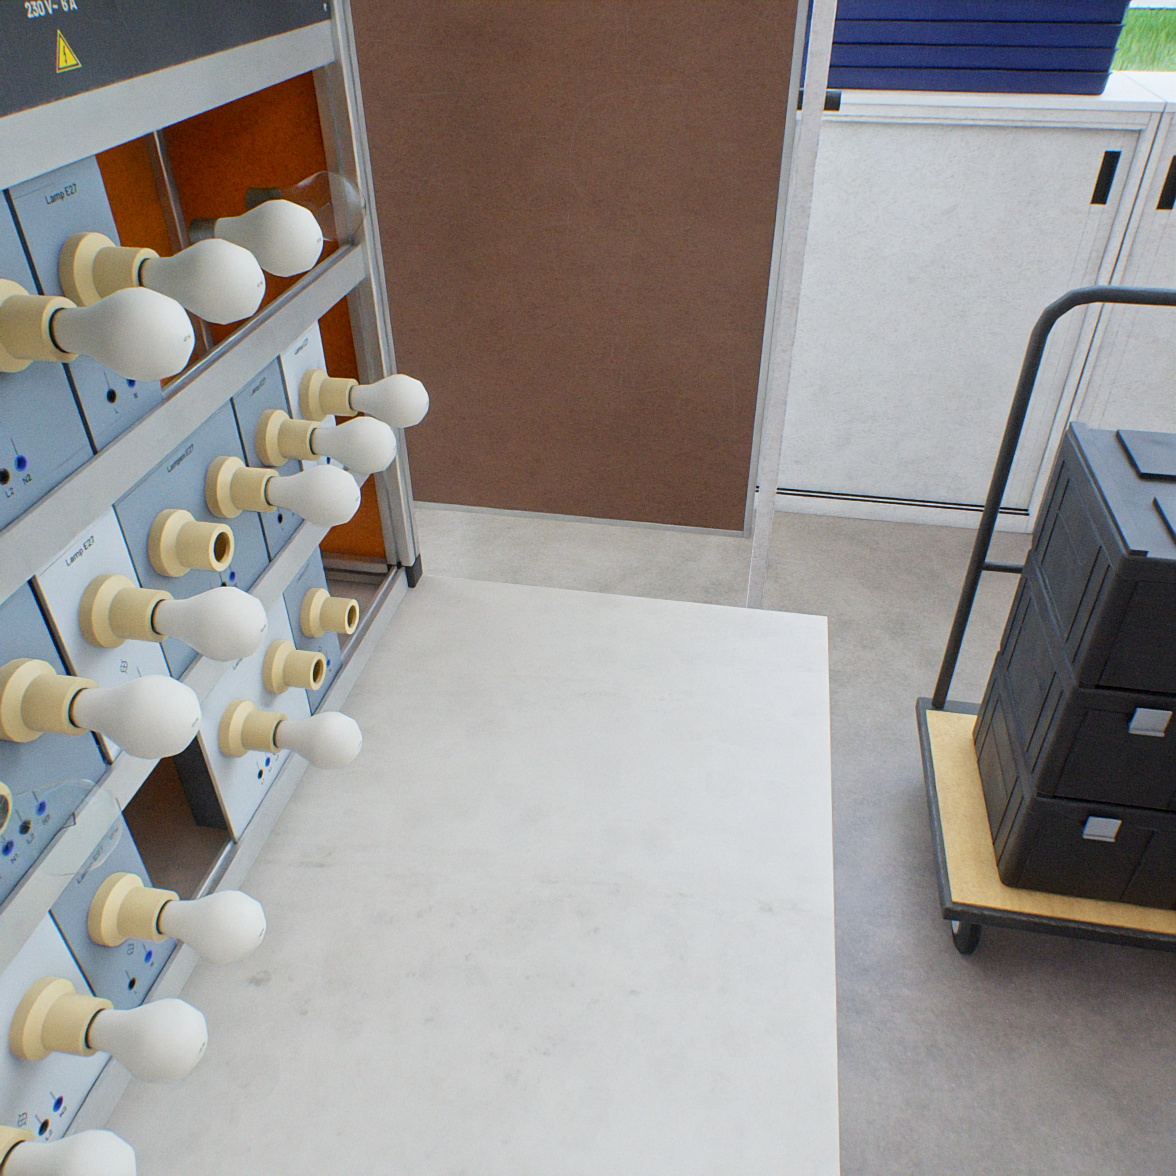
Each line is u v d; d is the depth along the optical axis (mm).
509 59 1447
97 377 758
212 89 857
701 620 1433
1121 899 1672
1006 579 2796
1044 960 1815
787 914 1026
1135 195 2409
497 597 1482
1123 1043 1685
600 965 980
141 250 714
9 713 681
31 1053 742
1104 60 2309
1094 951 1829
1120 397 2708
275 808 1125
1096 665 1414
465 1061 901
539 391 1751
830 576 2814
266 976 972
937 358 2764
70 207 711
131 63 745
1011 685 1768
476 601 1474
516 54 1441
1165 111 2294
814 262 2674
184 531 853
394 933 1011
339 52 1076
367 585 1509
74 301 718
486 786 1174
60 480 729
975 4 2287
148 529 844
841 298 2717
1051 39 2300
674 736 1240
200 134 1173
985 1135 1563
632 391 1718
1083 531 1477
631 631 1413
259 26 918
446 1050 909
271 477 944
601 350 1684
